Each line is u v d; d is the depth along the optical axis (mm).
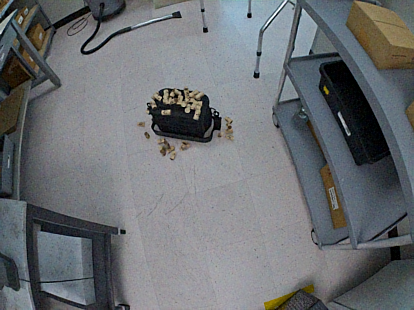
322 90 823
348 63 483
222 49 1605
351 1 583
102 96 1570
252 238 1156
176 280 1112
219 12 1774
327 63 753
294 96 1417
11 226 485
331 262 1047
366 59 479
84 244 933
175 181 1303
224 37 1650
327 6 565
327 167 994
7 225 487
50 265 873
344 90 837
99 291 913
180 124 1255
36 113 1619
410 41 373
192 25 1736
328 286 997
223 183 1274
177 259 1154
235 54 1578
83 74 1684
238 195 1243
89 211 1286
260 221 1182
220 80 1507
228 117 1385
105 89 1590
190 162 1333
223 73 1525
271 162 1286
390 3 557
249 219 1193
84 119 1520
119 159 1383
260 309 1008
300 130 1173
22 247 461
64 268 866
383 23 395
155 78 1568
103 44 1760
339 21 536
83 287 831
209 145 1357
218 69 1541
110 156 1397
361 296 745
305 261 1074
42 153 1470
